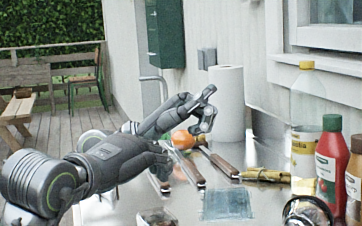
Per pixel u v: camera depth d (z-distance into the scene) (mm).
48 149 5065
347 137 1162
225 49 1941
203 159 1388
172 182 1217
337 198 943
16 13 7997
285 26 1409
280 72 1399
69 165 604
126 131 847
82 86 7188
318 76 1190
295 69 1305
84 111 6990
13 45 7920
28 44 8115
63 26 8067
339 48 1148
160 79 2647
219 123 1543
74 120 6415
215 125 1556
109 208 1079
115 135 766
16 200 596
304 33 1307
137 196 1139
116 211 1060
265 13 1457
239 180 1200
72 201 623
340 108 1160
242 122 1551
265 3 1449
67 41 8209
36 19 8044
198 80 2409
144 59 4184
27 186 580
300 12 1343
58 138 5505
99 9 8270
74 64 8350
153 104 4274
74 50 8297
